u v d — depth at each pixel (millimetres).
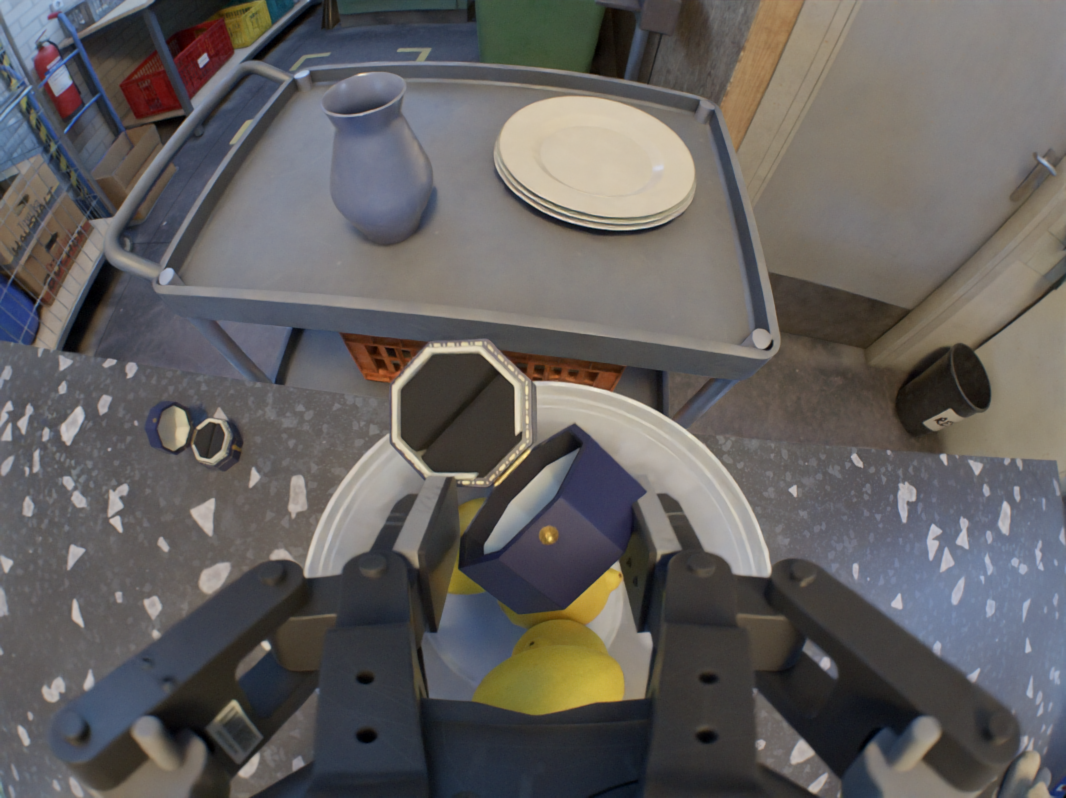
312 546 164
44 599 271
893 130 698
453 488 116
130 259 385
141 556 316
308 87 596
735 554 193
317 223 478
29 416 352
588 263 472
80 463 342
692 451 198
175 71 1440
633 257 480
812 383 1422
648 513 97
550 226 490
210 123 1873
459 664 312
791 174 897
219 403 386
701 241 499
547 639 241
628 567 100
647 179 510
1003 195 699
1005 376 1031
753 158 816
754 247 463
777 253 1147
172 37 1679
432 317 404
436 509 100
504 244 475
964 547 361
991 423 1085
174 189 1655
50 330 1059
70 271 1215
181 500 344
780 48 584
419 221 460
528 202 475
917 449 1342
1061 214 582
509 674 191
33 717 200
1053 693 247
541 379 774
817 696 60
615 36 2278
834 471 395
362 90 349
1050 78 354
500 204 500
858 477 394
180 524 335
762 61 618
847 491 387
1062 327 758
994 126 555
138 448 358
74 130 1397
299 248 462
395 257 461
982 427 1130
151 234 1539
